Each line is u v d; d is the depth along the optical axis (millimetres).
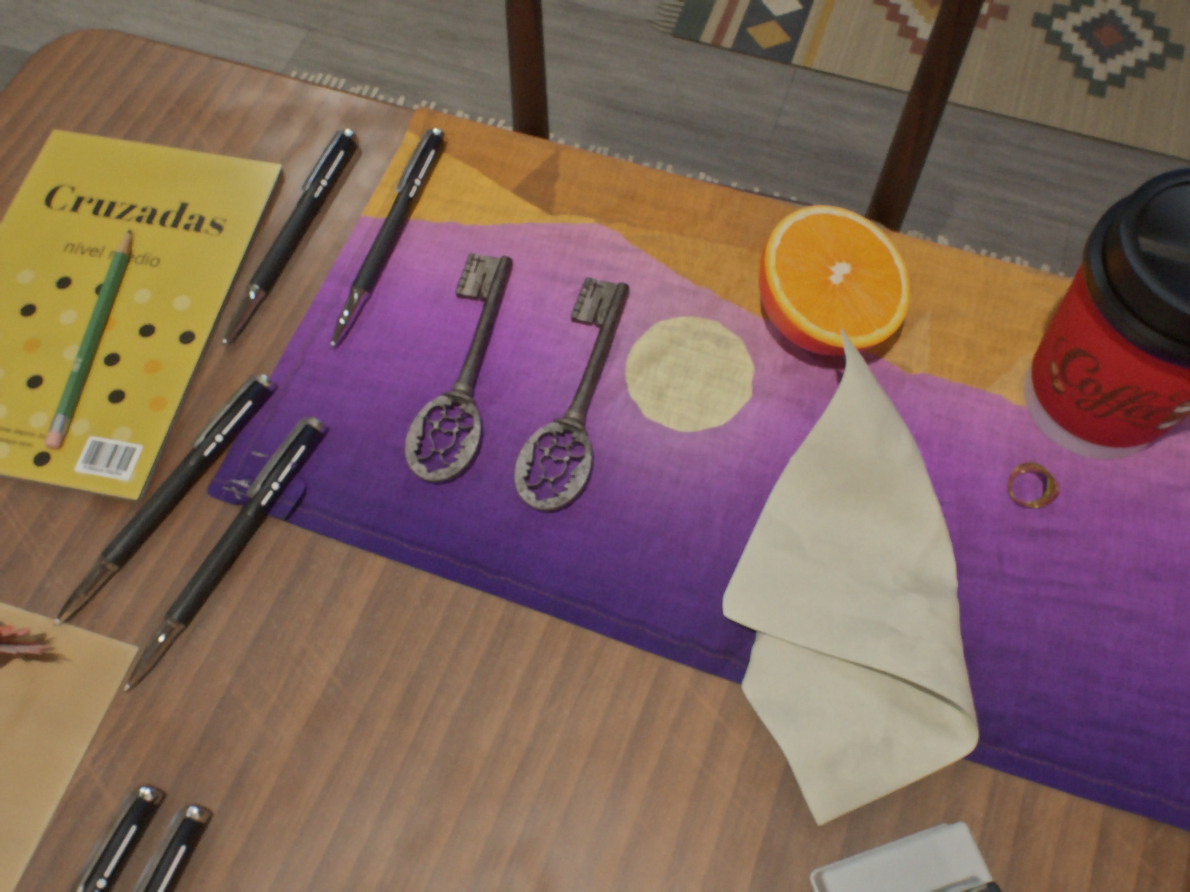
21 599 476
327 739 447
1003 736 444
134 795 426
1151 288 397
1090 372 449
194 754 445
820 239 508
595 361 518
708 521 489
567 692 455
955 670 430
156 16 1700
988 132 1573
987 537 484
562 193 575
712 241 560
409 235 564
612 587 475
